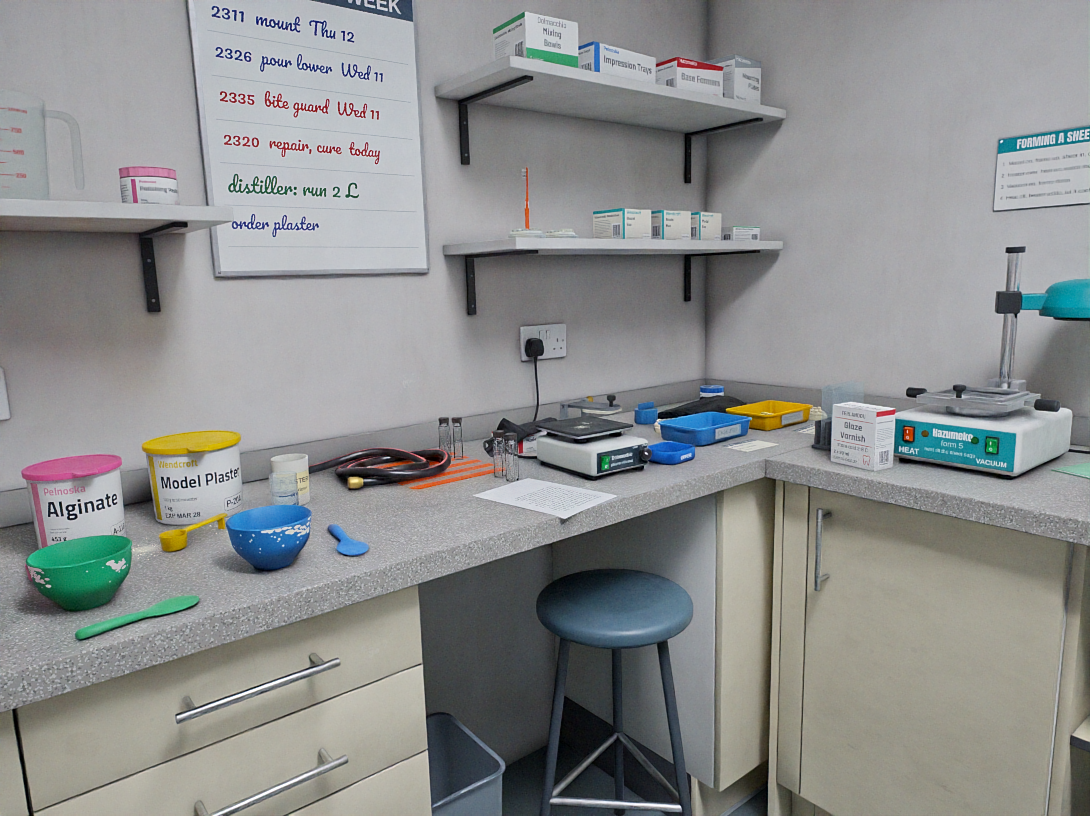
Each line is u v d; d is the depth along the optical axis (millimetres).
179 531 1119
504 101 1701
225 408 1441
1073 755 1253
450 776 1619
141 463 1360
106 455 1174
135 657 830
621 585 1535
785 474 1506
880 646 1437
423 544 1093
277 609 925
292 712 1002
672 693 1456
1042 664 1219
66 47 1219
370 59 1530
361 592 995
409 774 1126
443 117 1661
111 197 1283
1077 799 1301
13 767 803
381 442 1645
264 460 1488
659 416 1985
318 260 1510
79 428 1292
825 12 1882
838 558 1482
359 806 1078
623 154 2011
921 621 1367
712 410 1914
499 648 1937
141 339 1337
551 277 1905
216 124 1363
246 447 1474
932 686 1367
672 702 1456
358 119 1528
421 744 1133
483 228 1760
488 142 1742
